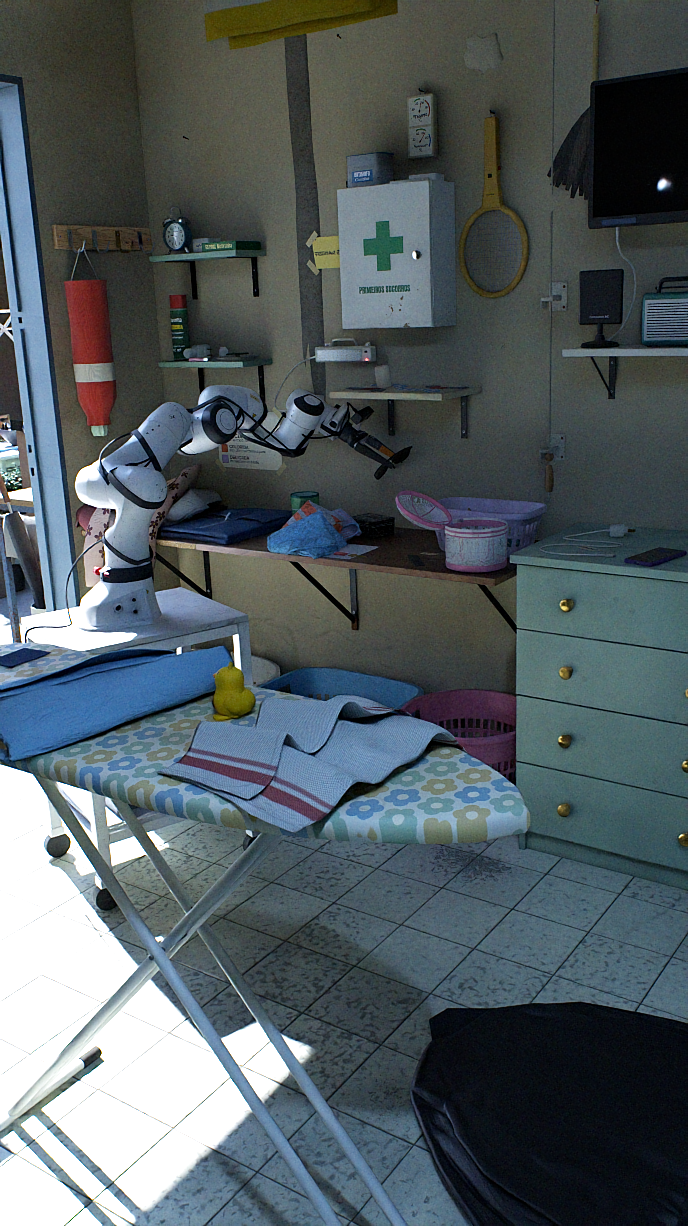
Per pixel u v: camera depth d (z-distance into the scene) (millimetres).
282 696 1633
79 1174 1906
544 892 2740
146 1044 2235
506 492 3165
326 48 3135
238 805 1275
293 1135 1978
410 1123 1993
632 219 2624
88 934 2638
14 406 9163
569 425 3005
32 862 2995
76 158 3382
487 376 3109
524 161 2894
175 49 3429
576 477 3031
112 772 1391
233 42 2474
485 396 3128
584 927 2582
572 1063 2108
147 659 1805
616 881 2777
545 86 2814
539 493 3107
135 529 2700
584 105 2771
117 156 3514
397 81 3038
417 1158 1911
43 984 2449
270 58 3247
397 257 3017
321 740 1374
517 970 2430
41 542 3625
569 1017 2239
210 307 3608
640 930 2561
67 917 2717
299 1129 1992
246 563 3801
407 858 2934
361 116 3126
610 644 2635
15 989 2435
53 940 2619
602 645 2648
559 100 2803
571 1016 2240
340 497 3502
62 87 3307
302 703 1453
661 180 2565
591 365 2928
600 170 2638
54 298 3381
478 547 2764
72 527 3550
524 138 2878
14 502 3956
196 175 3506
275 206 3366
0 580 5758
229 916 2691
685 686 2554
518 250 2965
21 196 3277
